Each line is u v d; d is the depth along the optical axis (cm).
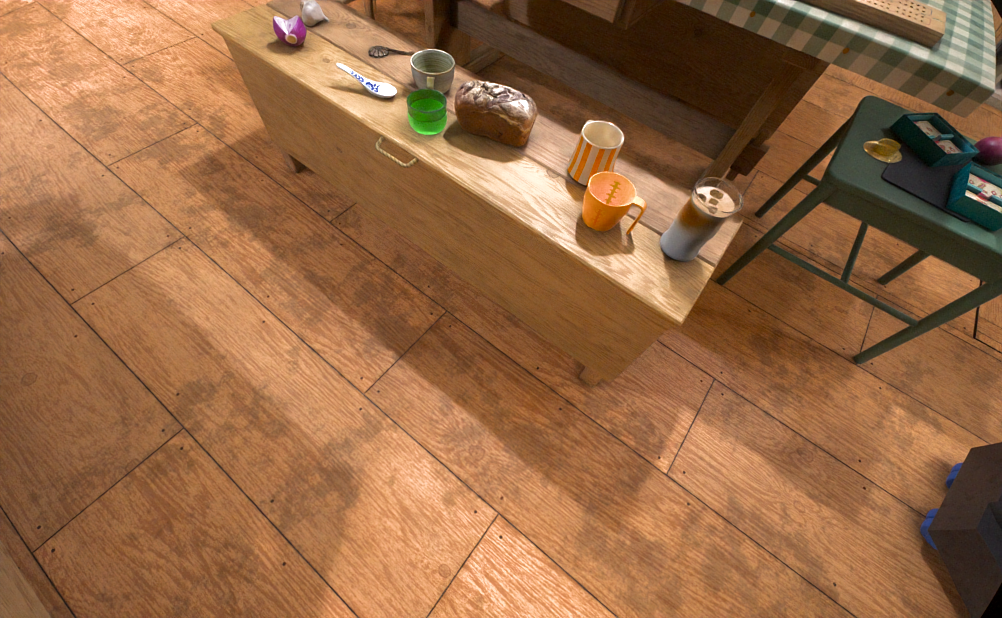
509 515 90.4
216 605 78.4
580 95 174.1
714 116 174.5
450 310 115.6
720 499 95.6
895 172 90.4
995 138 91.0
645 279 70.8
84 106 145.5
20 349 100.2
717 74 148.7
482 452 96.8
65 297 108.1
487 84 78.8
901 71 59.3
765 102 96.1
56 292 108.6
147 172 132.5
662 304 68.5
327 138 104.3
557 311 90.8
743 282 129.5
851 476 100.9
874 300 103.5
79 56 159.5
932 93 58.8
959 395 115.0
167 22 176.2
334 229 126.9
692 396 108.3
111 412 94.5
